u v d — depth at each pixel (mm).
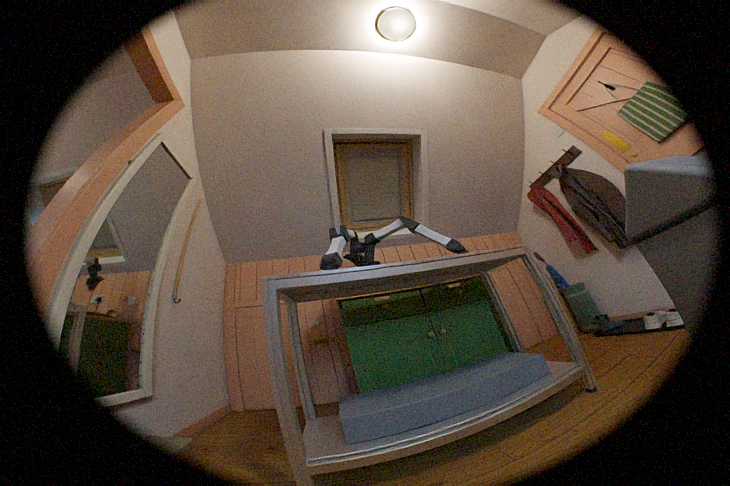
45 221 336
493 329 995
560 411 449
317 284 628
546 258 1716
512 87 1479
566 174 1315
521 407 448
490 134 1600
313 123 1299
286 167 1366
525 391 508
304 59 1111
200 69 972
